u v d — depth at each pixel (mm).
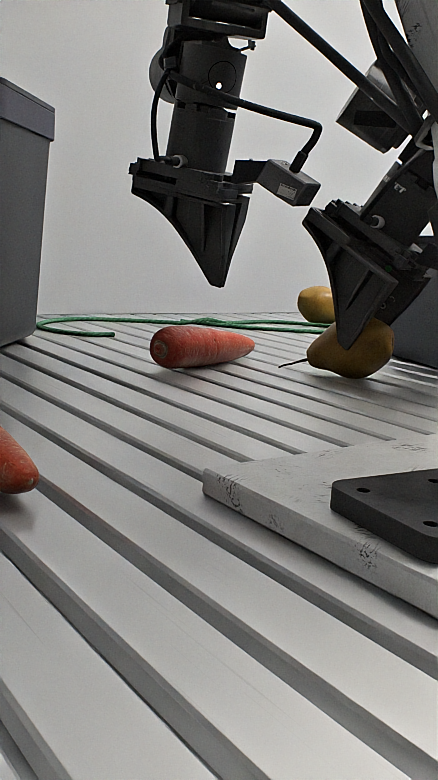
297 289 1371
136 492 383
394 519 284
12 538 306
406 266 664
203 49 638
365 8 405
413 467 389
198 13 634
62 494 361
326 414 562
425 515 289
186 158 667
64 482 375
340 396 633
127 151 1129
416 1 377
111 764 176
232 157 1237
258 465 376
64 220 1094
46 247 1087
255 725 194
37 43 1021
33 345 808
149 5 1102
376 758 184
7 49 1000
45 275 1094
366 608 262
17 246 758
